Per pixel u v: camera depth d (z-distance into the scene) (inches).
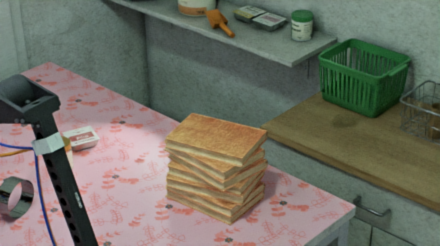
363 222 95.16
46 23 120.50
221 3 120.18
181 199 85.61
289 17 113.96
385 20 103.53
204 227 82.15
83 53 127.66
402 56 102.43
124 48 133.77
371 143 96.10
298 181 88.74
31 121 60.44
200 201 83.66
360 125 99.59
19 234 81.58
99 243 80.22
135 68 137.15
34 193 87.49
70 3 122.54
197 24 113.92
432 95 103.05
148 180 89.28
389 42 104.38
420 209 88.78
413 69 103.49
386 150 94.77
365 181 92.57
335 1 107.64
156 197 86.59
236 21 114.61
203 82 131.14
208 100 131.98
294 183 88.43
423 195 87.21
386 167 91.80
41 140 61.59
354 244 97.49
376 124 99.74
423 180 89.56
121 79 135.60
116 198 86.53
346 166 92.71
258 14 113.89
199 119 85.38
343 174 94.42
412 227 90.49
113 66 133.29
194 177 83.20
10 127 99.19
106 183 88.90
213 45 126.36
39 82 108.98
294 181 88.75
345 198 95.64
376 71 105.70
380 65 106.67
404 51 103.37
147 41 136.68
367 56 107.52
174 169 84.04
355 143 96.14
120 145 95.41
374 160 93.03
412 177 90.07
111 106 103.24
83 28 125.99
